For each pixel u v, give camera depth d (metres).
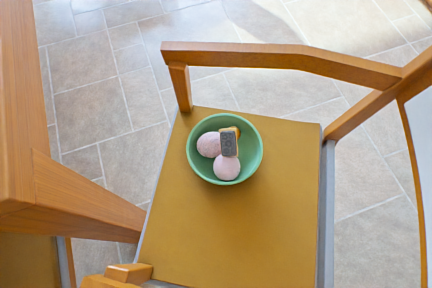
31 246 0.549
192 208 0.576
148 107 1.211
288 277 0.521
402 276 0.931
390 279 0.928
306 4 1.458
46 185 0.378
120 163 1.107
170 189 0.593
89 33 1.392
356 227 0.997
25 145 0.360
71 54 1.337
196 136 0.602
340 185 1.061
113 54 1.335
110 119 1.189
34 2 1.485
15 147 0.331
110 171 1.094
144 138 1.151
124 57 1.326
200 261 0.535
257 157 0.574
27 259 0.539
